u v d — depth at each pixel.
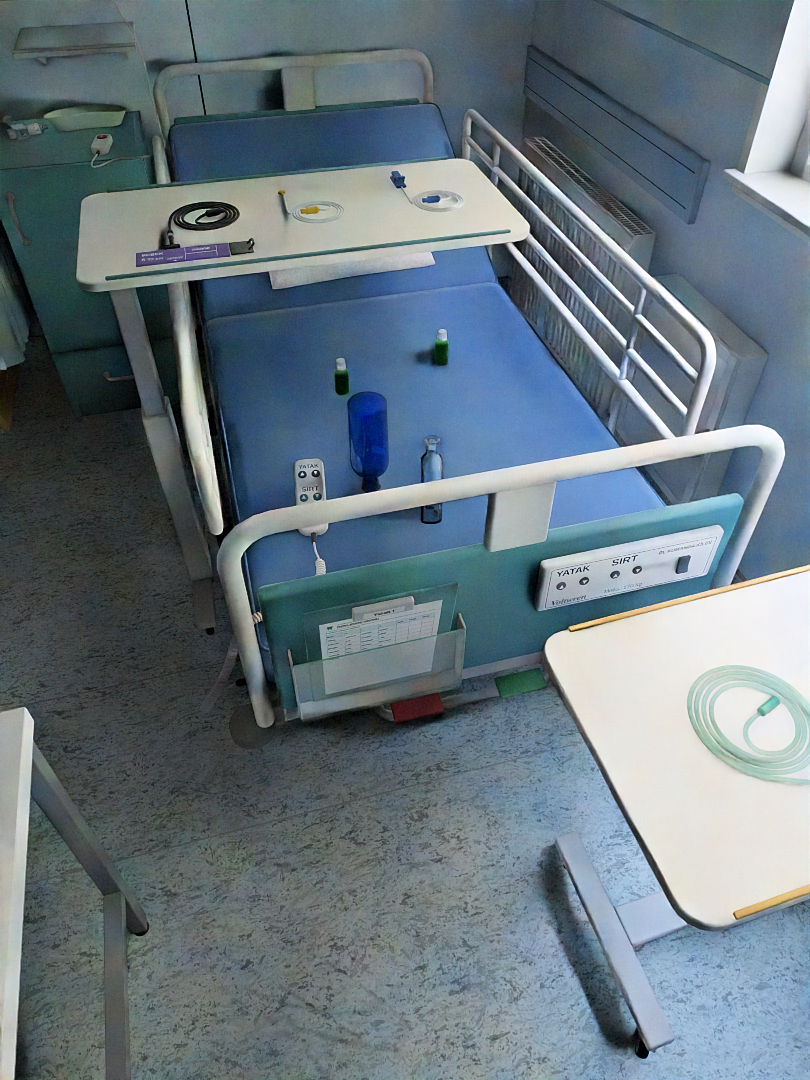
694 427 1.478
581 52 2.352
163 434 1.715
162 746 1.808
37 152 2.212
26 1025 1.407
